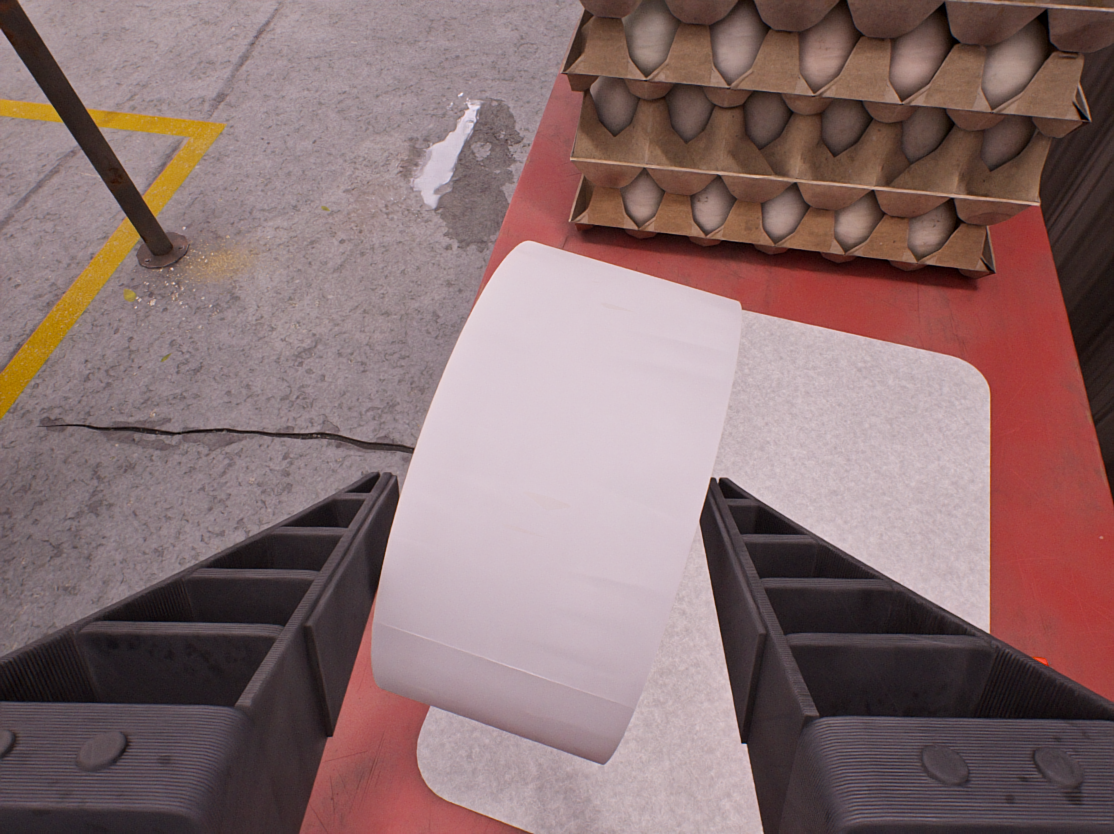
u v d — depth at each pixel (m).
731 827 0.345
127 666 0.095
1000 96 0.417
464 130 1.881
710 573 0.129
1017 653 0.090
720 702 0.376
